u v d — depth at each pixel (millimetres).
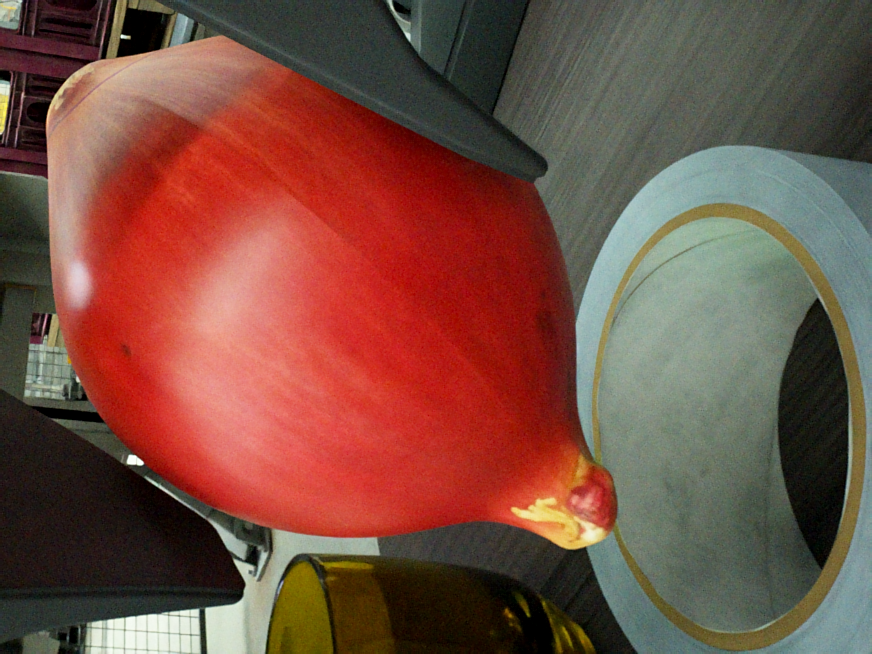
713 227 258
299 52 115
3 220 1653
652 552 264
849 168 229
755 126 314
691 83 345
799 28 303
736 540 273
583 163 398
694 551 268
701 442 285
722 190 248
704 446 285
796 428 285
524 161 138
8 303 1574
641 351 284
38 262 1630
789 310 284
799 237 224
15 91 2532
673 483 279
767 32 315
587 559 365
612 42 392
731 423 288
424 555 484
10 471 157
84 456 168
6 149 2627
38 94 2548
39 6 2410
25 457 161
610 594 269
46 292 1611
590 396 287
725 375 288
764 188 235
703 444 285
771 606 256
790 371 289
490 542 428
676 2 359
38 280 1604
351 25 116
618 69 385
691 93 344
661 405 286
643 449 282
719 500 279
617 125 381
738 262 273
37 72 2499
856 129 279
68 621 147
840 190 218
